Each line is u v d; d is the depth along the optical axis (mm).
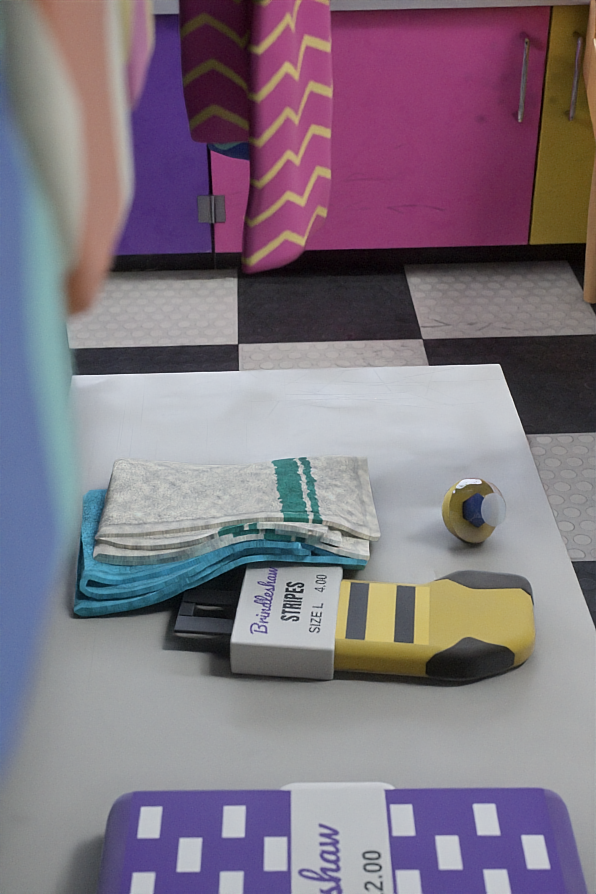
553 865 658
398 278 2317
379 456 1053
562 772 764
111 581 891
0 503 139
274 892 645
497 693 820
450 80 2118
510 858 662
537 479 1022
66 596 906
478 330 2145
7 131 145
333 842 670
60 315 173
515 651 827
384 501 999
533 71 2115
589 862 709
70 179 211
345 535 938
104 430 1091
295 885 648
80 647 861
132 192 2200
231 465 1003
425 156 2185
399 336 2130
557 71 2117
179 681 832
